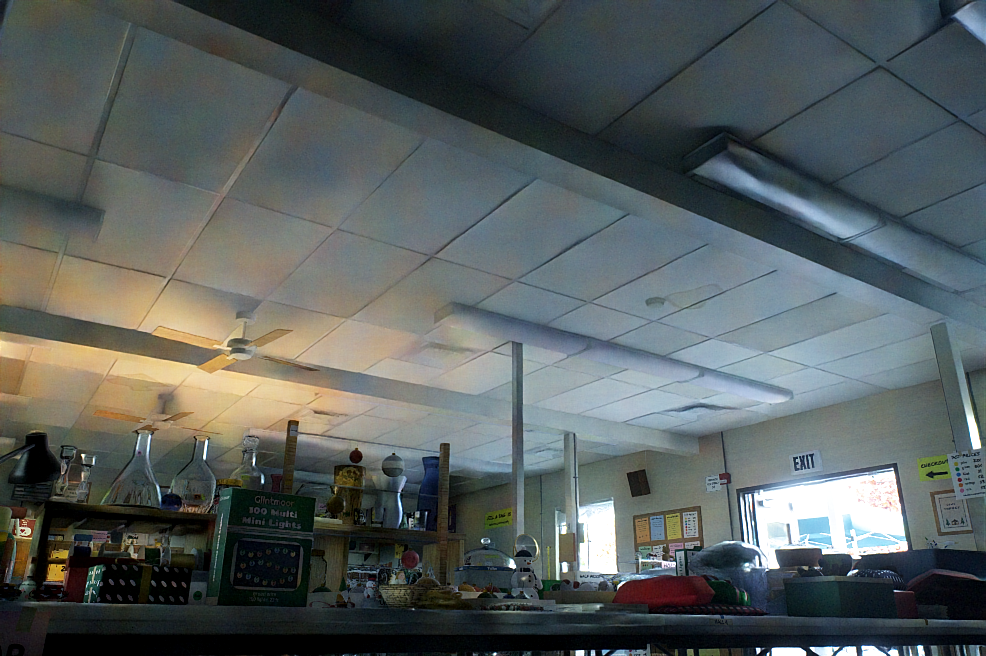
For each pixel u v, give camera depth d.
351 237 4.344
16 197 3.855
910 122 3.311
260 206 4.036
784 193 3.694
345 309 5.341
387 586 1.612
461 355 6.178
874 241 4.144
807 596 2.290
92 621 1.165
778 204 3.794
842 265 4.317
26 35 2.863
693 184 3.744
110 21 2.793
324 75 2.771
